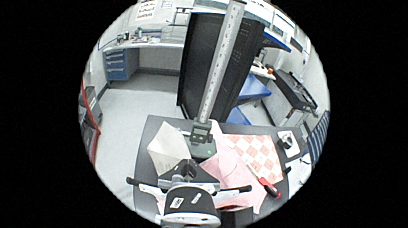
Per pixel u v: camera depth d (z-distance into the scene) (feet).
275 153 1.562
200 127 1.042
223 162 1.266
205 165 1.188
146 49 6.524
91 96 3.058
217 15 2.288
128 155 3.549
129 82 6.646
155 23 5.364
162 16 5.098
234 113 3.989
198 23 3.305
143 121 4.880
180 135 1.167
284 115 5.396
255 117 6.728
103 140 3.475
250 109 7.187
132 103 5.460
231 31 0.561
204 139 1.159
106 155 3.083
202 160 1.305
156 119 1.609
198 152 1.275
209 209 0.253
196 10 5.082
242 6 0.431
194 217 0.197
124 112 4.917
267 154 1.532
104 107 4.695
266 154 1.530
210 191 0.388
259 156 1.490
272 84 6.636
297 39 5.637
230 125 1.831
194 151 1.274
